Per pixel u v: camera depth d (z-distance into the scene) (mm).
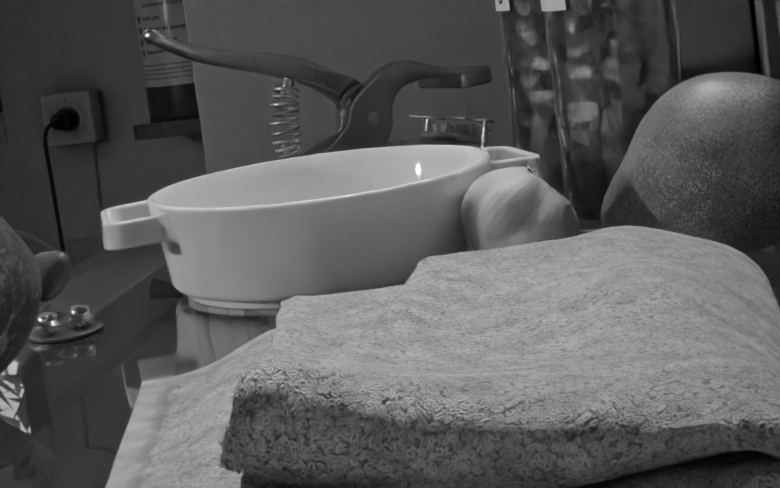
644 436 279
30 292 477
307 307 455
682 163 538
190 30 1053
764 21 937
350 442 294
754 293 423
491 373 317
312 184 710
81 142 2198
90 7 2217
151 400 450
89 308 583
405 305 401
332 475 297
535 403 291
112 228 591
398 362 344
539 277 430
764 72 972
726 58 990
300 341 403
